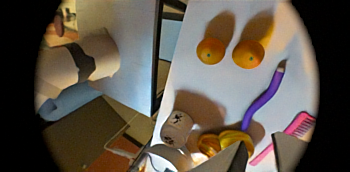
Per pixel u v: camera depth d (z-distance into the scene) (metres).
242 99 0.237
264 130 0.243
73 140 1.447
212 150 0.274
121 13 0.297
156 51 0.332
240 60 0.167
